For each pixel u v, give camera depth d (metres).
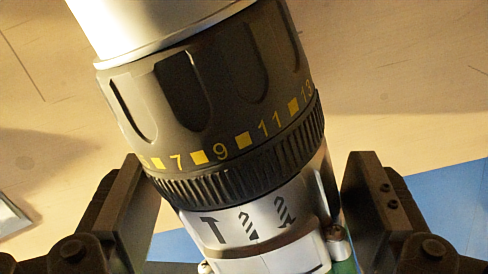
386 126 0.318
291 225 0.095
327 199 0.101
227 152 0.077
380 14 0.254
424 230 0.084
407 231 0.079
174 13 0.064
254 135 0.077
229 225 0.093
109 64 0.072
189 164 0.080
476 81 0.288
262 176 0.083
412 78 0.288
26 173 0.344
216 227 0.095
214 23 0.065
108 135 0.319
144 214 0.101
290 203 0.091
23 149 0.326
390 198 0.087
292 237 0.096
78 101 0.296
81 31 0.258
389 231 0.079
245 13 0.067
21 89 0.287
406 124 0.316
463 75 0.285
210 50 0.066
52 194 0.363
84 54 0.270
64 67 0.276
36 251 0.421
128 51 0.070
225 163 0.079
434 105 0.304
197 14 0.065
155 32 0.066
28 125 0.309
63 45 0.265
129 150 0.330
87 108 0.301
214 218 0.092
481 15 0.254
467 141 0.329
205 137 0.075
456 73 0.284
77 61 0.274
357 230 0.099
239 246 0.098
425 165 0.347
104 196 0.097
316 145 0.089
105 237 0.083
